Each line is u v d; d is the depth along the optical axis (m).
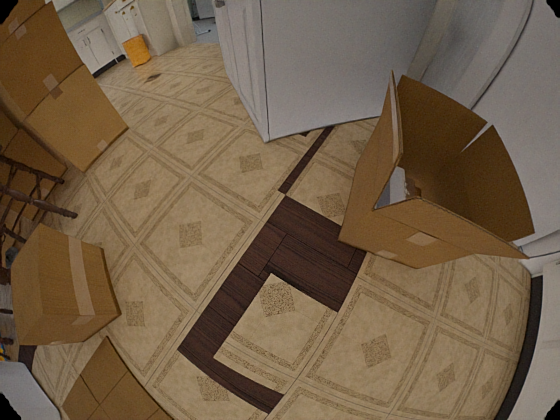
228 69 0.819
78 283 0.270
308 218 0.499
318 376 0.317
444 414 0.203
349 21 0.304
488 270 0.398
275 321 0.359
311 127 0.635
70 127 0.435
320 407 0.277
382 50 0.402
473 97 0.265
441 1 0.329
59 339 0.192
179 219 0.494
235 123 0.680
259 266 0.441
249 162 0.585
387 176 0.210
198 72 0.967
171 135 0.664
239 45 0.418
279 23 0.280
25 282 0.146
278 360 0.327
